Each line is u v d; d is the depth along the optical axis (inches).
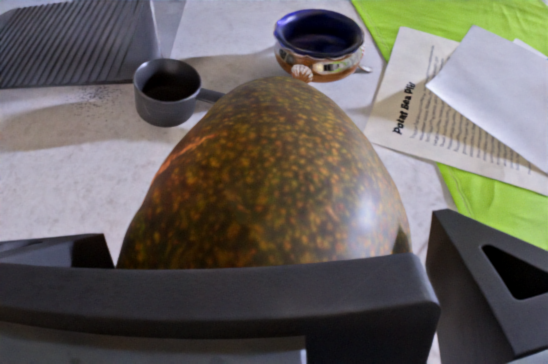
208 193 3.15
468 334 2.55
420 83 11.94
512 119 10.69
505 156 9.82
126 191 9.64
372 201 3.25
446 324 3.03
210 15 14.97
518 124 10.54
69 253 3.04
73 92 12.26
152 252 3.14
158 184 3.63
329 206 3.03
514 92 11.51
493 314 2.19
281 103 3.94
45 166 10.22
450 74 12.17
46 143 10.80
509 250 2.73
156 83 11.61
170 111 10.34
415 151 10.13
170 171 3.64
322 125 3.70
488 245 2.88
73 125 11.25
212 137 3.66
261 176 3.15
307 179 3.14
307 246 2.86
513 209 8.66
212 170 3.30
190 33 14.18
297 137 3.46
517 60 12.70
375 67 12.59
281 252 2.82
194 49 13.50
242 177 3.18
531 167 9.49
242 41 13.71
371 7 15.11
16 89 12.55
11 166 10.23
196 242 2.95
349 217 3.03
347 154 3.46
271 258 2.80
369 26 14.17
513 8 15.47
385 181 3.68
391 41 13.51
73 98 12.07
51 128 11.20
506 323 2.07
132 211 9.24
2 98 12.27
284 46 11.10
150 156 10.38
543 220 8.33
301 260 2.80
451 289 2.98
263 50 13.32
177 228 3.10
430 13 14.87
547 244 7.87
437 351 6.65
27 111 11.76
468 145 10.16
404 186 9.45
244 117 3.75
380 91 11.74
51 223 9.00
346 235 2.95
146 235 3.28
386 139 10.48
